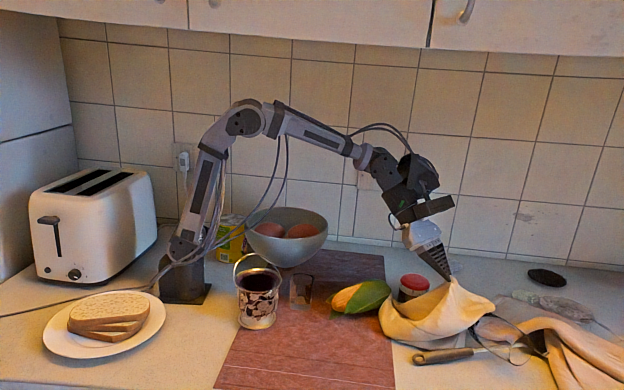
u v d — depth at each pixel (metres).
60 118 1.098
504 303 0.982
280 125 0.782
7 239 0.970
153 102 1.140
